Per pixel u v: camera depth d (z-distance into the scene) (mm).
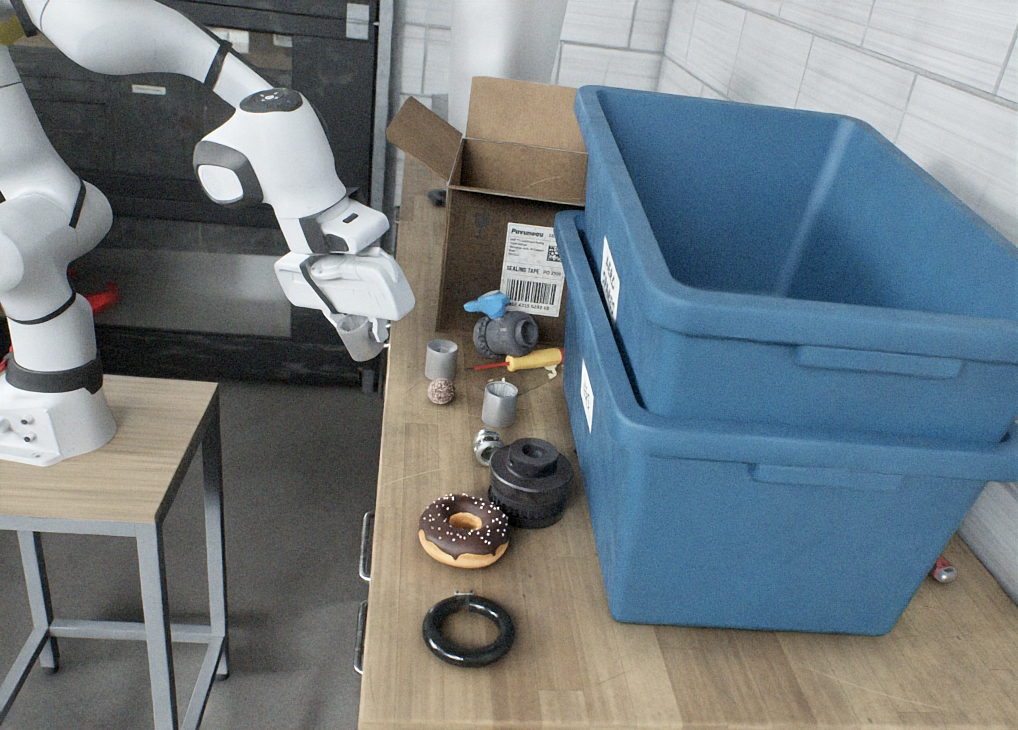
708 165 1207
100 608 2042
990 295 859
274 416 2849
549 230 1391
